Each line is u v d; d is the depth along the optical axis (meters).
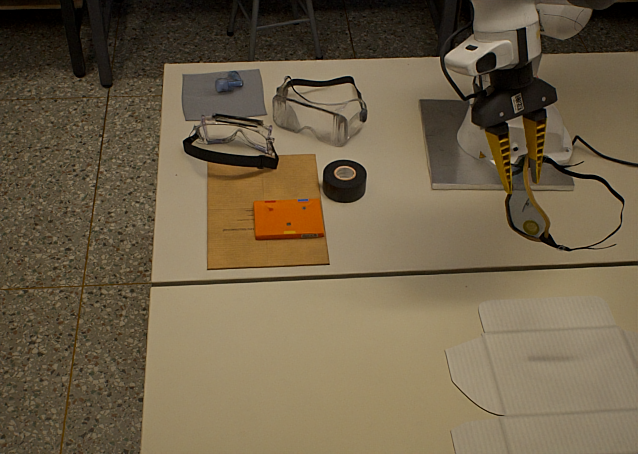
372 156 1.784
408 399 1.374
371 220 1.653
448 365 1.419
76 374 2.346
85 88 3.240
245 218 1.643
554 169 1.747
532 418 1.351
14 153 2.973
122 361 2.379
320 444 1.314
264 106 1.890
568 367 1.421
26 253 2.651
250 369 1.406
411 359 1.428
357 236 1.623
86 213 2.778
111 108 3.160
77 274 2.596
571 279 1.560
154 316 1.478
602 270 1.578
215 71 1.978
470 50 1.229
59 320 2.473
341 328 1.470
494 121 1.265
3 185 2.860
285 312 1.491
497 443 1.319
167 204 1.670
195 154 1.721
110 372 2.353
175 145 1.793
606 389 1.393
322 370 1.409
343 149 1.797
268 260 1.569
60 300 2.525
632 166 1.782
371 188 1.716
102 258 2.644
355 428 1.335
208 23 3.569
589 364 1.426
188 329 1.460
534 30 1.217
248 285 1.532
